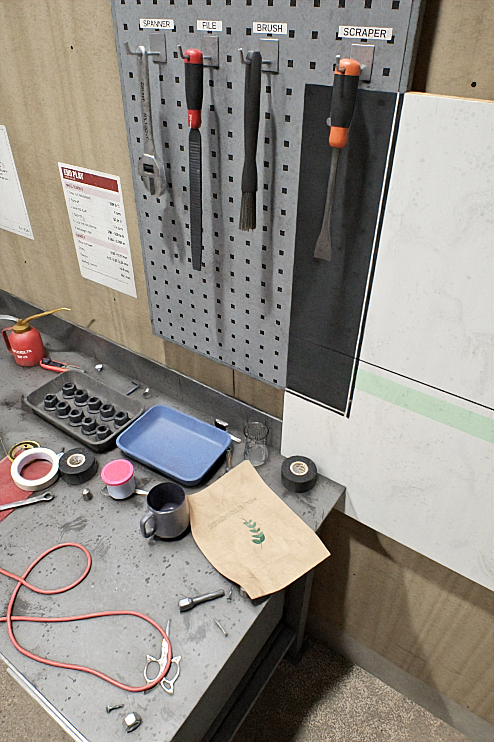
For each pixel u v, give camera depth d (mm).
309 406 1081
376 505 1118
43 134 1195
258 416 1214
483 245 707
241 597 933
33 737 1457
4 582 950
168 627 884
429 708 1509
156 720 770
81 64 1016
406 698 1552
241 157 865
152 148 905
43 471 1170
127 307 1355
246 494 1125
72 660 839
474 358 803
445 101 643
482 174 662
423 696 1494
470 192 682
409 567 1223
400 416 951
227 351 1146
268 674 1435
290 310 976
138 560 992
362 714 1516
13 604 916
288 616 1513
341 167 770
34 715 1503
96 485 1143
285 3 694
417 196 726
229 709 1363
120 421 1273
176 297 1154
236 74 791
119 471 1090
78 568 977
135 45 872
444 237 734
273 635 1525
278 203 869
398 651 1444
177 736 1073
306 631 1716
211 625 891
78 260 1317
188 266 1079
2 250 1596
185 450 1229
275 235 907
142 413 1339
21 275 1606
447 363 836
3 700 1534
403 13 619
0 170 1317
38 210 1367
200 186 877
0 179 1338
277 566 983
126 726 746
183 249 1061
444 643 1297
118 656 846
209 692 1154
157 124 933
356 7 646
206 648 858
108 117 1048
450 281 762
